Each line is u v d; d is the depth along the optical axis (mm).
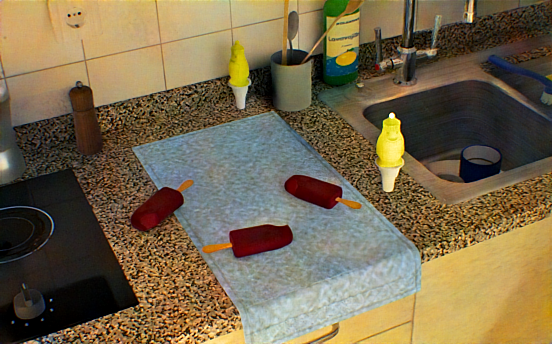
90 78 1502
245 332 1111
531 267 1442
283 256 1205
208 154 1464
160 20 1509
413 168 1404
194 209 1317
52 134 1509
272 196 1342
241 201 1333
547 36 1872
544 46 1832
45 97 1486
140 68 1538
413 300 1333
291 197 1337
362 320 1299
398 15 1755
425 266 1304
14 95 1451
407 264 1202
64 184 1390
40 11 1398
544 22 1950
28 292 1100
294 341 1249
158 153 1473
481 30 1869
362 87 1630
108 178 1413
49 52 1442
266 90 1680
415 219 1281
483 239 1273
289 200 1330
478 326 1457
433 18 1803
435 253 1236
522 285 1457
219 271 1181
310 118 1576
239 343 1195
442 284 1348
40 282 1168
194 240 1246
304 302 1140
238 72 1560
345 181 1373
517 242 1386
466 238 1252
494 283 1414
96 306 1121
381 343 1351
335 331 1223
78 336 1079
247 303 1117
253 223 1279
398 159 1313
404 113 1666
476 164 1544
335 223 1272
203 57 1589
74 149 1503
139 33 1502
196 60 1585
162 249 1236
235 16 1576
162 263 1207
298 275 1166
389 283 1198
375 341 1341
